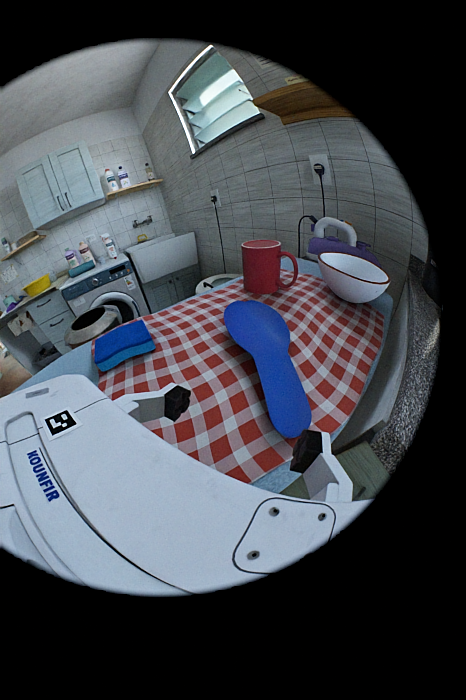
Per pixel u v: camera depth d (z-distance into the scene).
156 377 0.210
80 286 1.145
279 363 0.156
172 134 0.754
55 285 1.120
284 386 0.134
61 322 1.265
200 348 0.230
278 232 0.580
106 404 0.069
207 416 0.147
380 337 0.104
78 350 0.319
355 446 0.062
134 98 0.668
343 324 0.160
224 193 0.752
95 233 1.469
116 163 1.173
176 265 1.341
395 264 0.135
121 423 0.057
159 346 0.260
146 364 0.235
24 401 0.060
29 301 1.061
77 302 1.199
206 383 0.180
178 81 0.305
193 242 1.280
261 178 0.492
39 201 0.935
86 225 1.400
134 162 1.215
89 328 0.866
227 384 0.170
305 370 0.143
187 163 0.855
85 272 1.286
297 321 0.205
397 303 0.156
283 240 0.576
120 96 0.600
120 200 1.383
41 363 1.471
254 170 0.494
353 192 0.179
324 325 0.177
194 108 0.497
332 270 0.174
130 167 1.234
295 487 0.175
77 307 1.218
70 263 1.330
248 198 0.628
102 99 0.577
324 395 0.110
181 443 0.131
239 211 0.733
